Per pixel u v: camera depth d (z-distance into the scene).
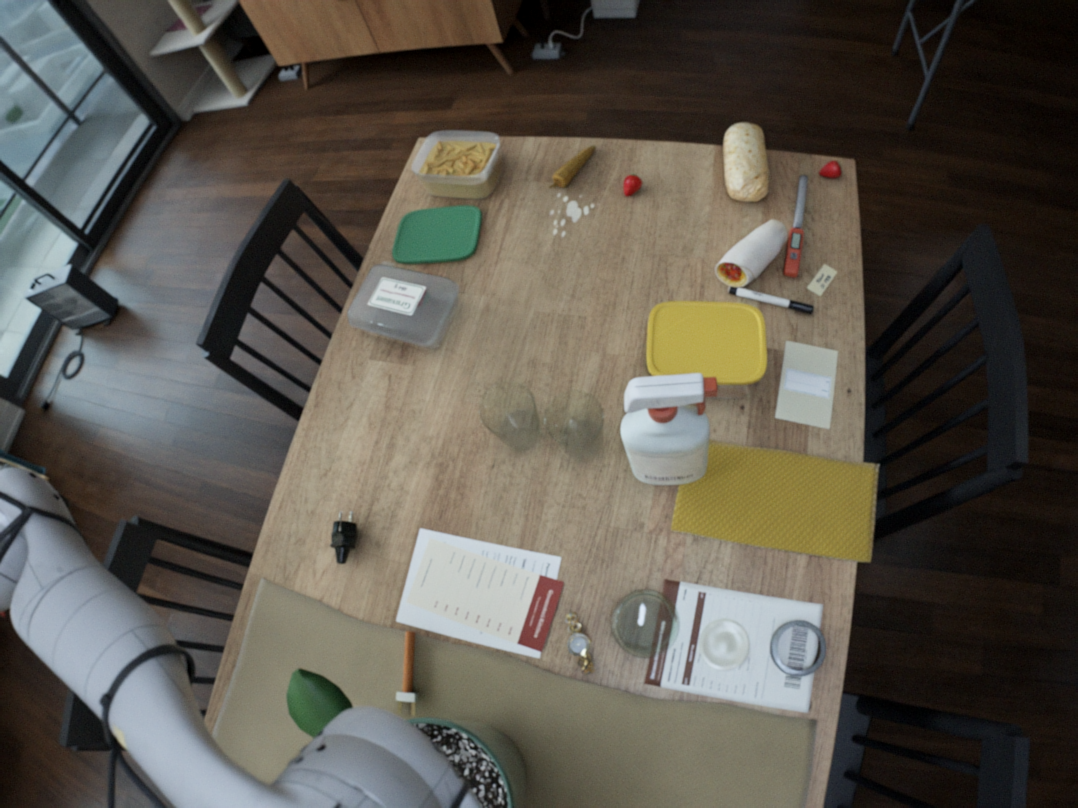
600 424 0.868
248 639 0.833
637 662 0.723
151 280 2.372
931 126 1.870
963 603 1.260
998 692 1.151
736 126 0.993
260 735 0.767
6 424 2.167
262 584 0.867
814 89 2.045
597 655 0.737
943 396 1.483
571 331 0.942
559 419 0.885
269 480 1.816
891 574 1.335
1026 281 1.556
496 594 0.795
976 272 0.750
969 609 1.250
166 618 1.688
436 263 1.058
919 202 1.750
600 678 0.723
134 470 1.957
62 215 2.350
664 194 1.020
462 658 0.765
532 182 1.093
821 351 0.841
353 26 2.247
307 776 0.246
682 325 0.828
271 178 2.459
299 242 2.235
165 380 2.100
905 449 0.920
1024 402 0.621
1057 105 1.802
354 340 1.025
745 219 0.965
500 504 0.849
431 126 2.360
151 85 2.643
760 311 0.889
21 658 1.733
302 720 0.492
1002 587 1.248
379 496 0.893
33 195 2.182
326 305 2.063
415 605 0.810
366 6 2.140
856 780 0.785
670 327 0.831
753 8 2.323
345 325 1.043
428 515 0.864
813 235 0.925
